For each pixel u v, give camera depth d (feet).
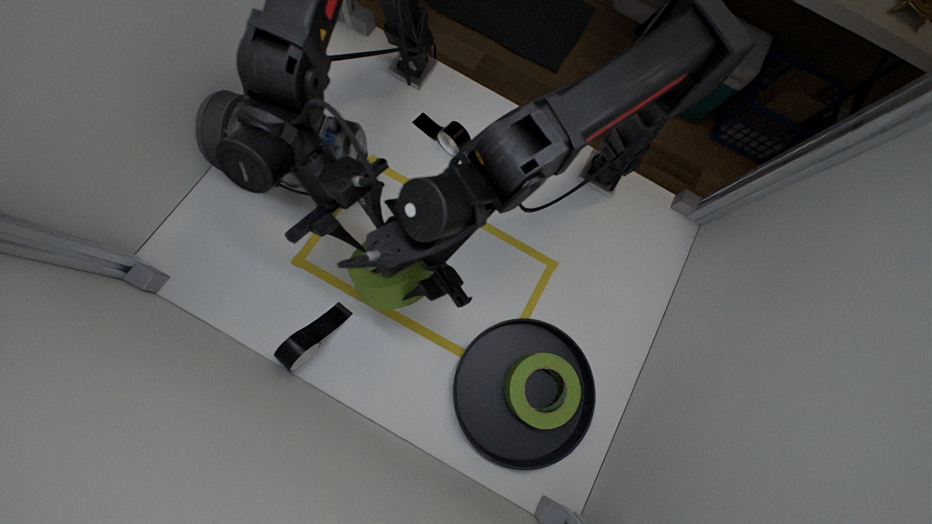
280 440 1.230
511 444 2.156
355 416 2.010
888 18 3.451
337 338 2.189
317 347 2.123
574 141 1.104
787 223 1.841
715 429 1.580
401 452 1.848
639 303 2.445
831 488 1.102
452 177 1.153
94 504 0.633
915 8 3.294
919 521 0.894
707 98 5.422
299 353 1.944
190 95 1.962
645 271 2.501
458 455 2.117
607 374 2.316
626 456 2.025
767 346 1.562
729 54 1.083
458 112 2.618
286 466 1.090
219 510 0.773
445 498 1.569
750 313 1.747
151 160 1.958
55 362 0.963
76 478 0.662
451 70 2.691
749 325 1.713
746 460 1.382
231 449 1.015
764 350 1.565
